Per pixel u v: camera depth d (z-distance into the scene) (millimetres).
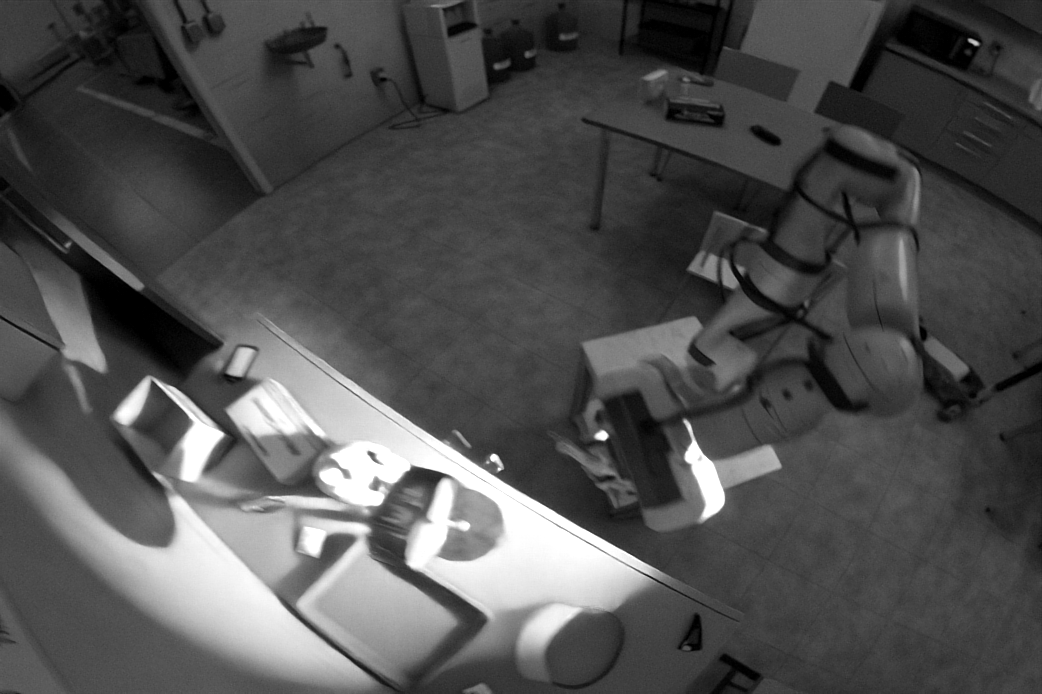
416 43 2412
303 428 775
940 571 1267
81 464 567
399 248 2196
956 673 1010
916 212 382
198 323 1768
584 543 717
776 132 1513
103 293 1903
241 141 2128
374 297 2046
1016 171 1946
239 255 2250
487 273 2087
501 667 608
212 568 608
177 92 3718
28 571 281
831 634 1211
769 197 2317
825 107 1798
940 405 1634
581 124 2717
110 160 3077
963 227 2209
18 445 449
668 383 458
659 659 602
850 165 416
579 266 2087
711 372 464
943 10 1707
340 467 756
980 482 1431
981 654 1026
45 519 379
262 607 598
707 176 2413
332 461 742
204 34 1536
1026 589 1131
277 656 486
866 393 305
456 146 2633
